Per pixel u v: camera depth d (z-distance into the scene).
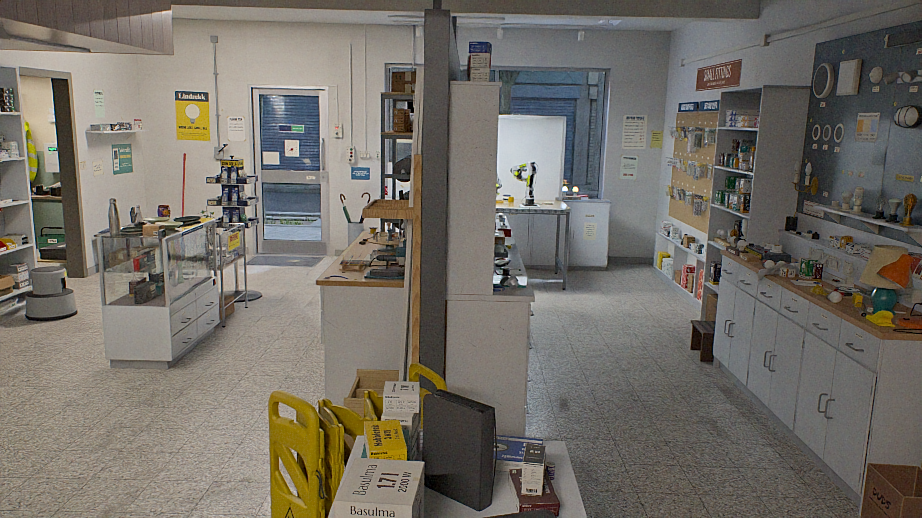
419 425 2.307
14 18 4.117
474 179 3.674
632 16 6.209
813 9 5.216
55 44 5.501
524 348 3.843
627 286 8.133
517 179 8.040
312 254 9.517
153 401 4.599
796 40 5.470
